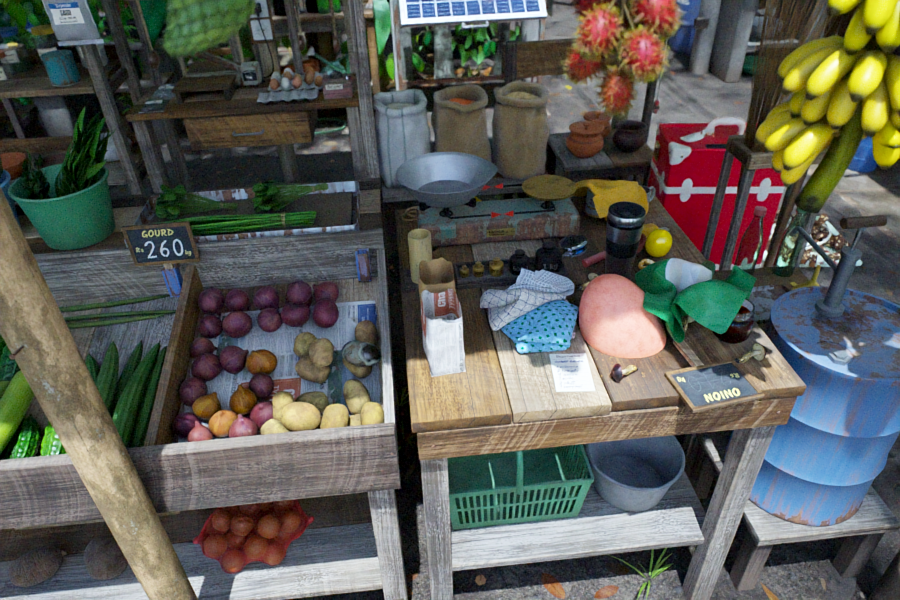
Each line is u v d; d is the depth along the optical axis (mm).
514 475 1788
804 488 1572
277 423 1249
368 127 1738
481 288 1553
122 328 1529
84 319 1545
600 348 1344
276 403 1285
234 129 2737
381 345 1387
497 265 1554
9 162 2914
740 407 1272
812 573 1810
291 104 2705
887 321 1516
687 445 1992
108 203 1616
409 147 2933
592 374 1296
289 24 2882
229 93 2757
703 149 2349
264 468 1231
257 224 1613
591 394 1251
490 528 1659
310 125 2783
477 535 1644
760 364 1305
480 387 1275
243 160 4233
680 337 1351
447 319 1357
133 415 1293
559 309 1388
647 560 1856
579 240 1692
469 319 1453
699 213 2497
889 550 1859
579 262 1628
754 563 1698
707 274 1396
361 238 1569
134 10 2788
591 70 795
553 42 3174
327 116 4816
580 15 756
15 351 920
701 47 5248
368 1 4393
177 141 3102
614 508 1696
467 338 1399
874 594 1704
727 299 1324
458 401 1246
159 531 1230
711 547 1591
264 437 1208
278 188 1686
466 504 1716
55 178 1562
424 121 2939
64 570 1666
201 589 1612
